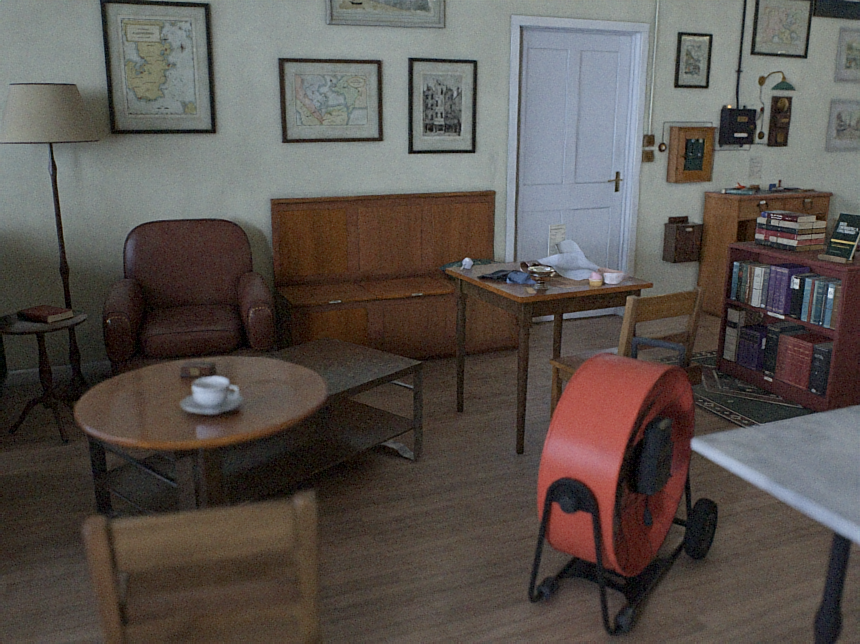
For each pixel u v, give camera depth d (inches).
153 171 170.53
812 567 101.34
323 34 177.34
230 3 168.22
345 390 117.06
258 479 112.23
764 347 168.99
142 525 50.18
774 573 100.08
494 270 147.06
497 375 177.39
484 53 193.28
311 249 186.64
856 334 149.77
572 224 218.68
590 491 82.45
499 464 132.05
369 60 181.98
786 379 161.61
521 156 207.47
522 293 128.07
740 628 89.23
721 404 159.00
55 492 121.36
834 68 237.94
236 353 151.27
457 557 104.09
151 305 165.96
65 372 172.86
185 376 86.62
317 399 80.07
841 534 65.51
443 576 99.75
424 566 101.97
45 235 165.27
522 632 88.79
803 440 71.87
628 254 224.05
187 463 97.19
